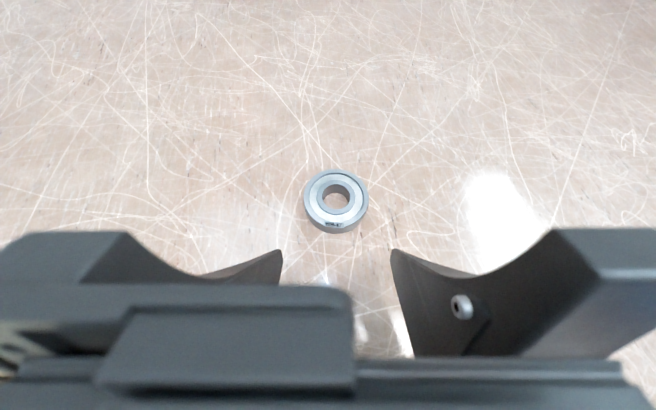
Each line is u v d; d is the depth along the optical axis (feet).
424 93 0.827
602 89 0.858
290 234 0.608
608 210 0.660
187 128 0.738
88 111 0.756
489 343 0.208
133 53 0.872
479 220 0.637
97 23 0.938
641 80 0.884
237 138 0.727
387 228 0.621
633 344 0.526
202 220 0.617
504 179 0.692
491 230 0.627
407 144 0.735
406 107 0.798
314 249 0.594
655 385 0.496
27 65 0.833
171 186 0.655
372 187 0.670
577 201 0.669
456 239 0.614
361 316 0.535
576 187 0.687
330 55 0.896
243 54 0.886
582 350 0.172
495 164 0.713
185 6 1.000
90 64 0.843
